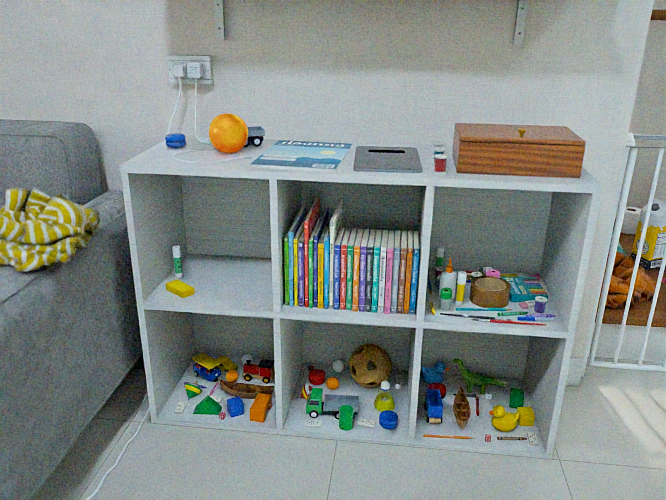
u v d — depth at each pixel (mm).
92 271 1488
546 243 1749
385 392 1873
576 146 1373
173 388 1868
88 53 1745
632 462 1624
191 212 1869
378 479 1556
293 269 1564
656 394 1909
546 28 1576
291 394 1828
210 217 1868
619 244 2547
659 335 2051
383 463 1610
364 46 1647
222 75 1722
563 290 1546
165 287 1693
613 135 1655
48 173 1678
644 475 1580
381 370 1833
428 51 1632
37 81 1795
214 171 1442
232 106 1752
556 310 1591
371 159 1514
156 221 1663
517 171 1410
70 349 1405
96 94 1788
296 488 1524
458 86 1656
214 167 1456
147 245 1612
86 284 1465
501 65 1623
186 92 1753
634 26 1549
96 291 1518
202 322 2014
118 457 1612
